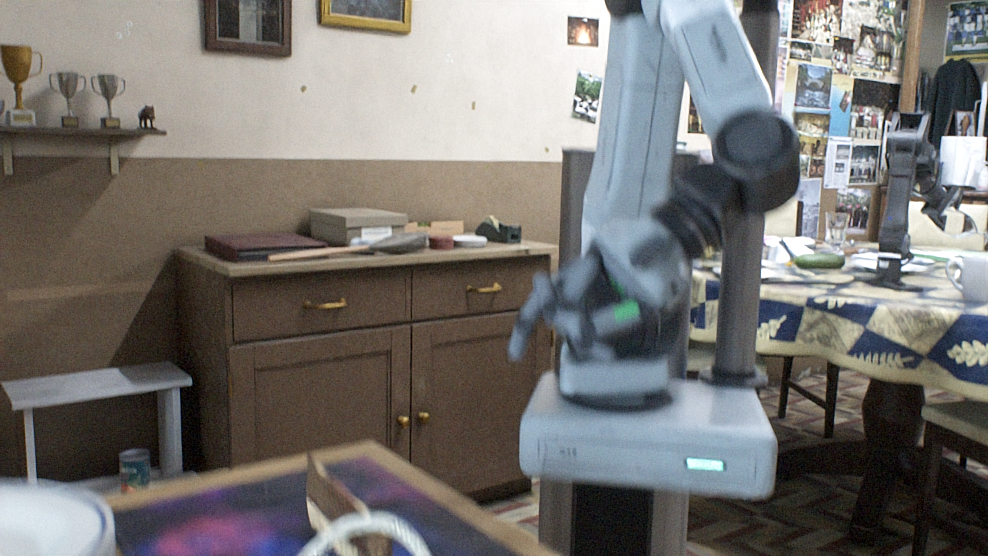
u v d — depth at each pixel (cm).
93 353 222.3
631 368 104.8
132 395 229.7
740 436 94.0
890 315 194.1
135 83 218.9
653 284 69.4
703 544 239.3
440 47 270.6
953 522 257.8
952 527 213.5
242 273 198.0
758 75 74.7
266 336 207.2
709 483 95.0
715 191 70.3
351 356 220.4
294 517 78.9
